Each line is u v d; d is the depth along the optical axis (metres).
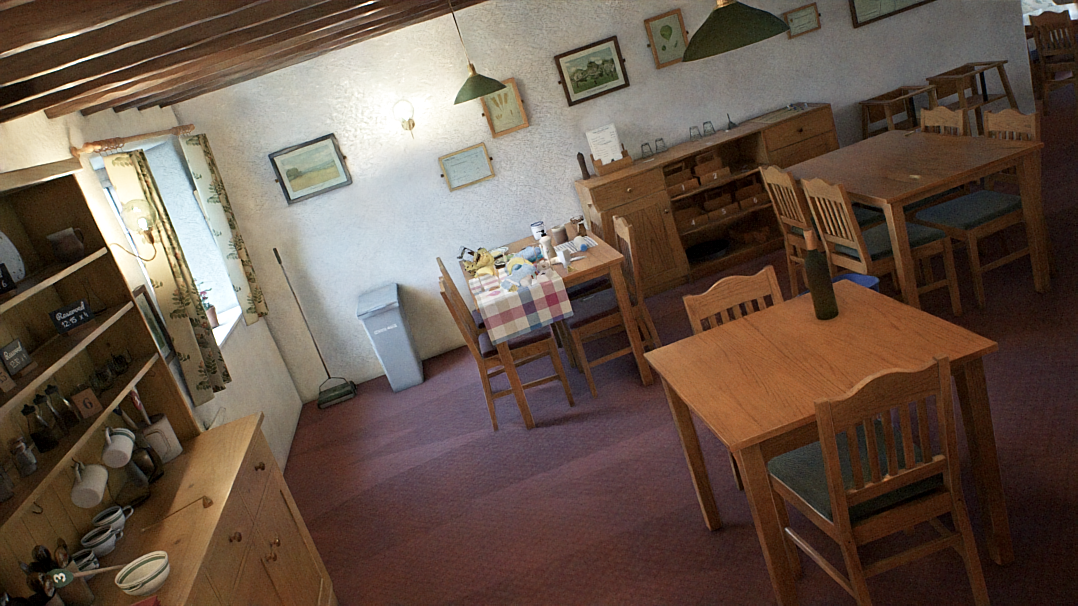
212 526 2.373
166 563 2.123
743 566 2.883
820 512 2.342
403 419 5.132
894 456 2.191
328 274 5.814
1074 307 3.829
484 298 4.313
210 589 2.260
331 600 3.371
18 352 2.328
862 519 2.368
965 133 4.480
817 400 2.086
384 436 4.974
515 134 5.788
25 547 2.268
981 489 2.460
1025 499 2.755
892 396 2.106
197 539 2.324
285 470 4.966
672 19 5.758
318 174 5.623
